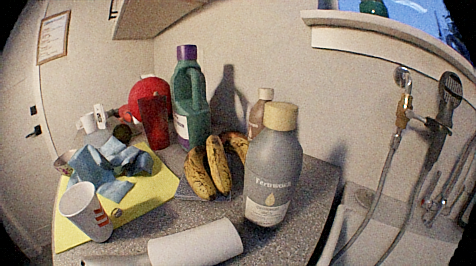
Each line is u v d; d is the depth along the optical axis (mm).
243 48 417
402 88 168
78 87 547
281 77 372
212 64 528
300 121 376
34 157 344
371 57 201
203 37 512
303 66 321
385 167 198
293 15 280
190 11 510
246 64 431
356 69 236
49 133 424
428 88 112
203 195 215
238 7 366
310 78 320
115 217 172
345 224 236
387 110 211
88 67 559
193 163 260
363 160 279
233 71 474
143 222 183
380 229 174
